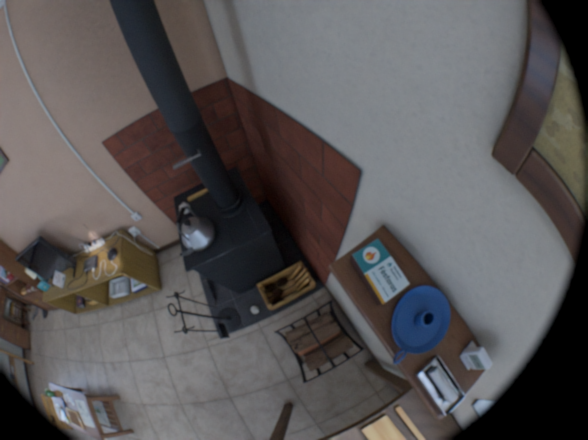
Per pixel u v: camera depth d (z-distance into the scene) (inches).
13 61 11.67
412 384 4.22
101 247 46.71
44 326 35.20
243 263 37.08
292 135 22.86
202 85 40.00
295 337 33.06
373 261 10.68
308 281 44.39
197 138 24.60
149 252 58.48
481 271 4.80
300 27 11.56
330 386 25.96
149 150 43.05
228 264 34.74
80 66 24.02
